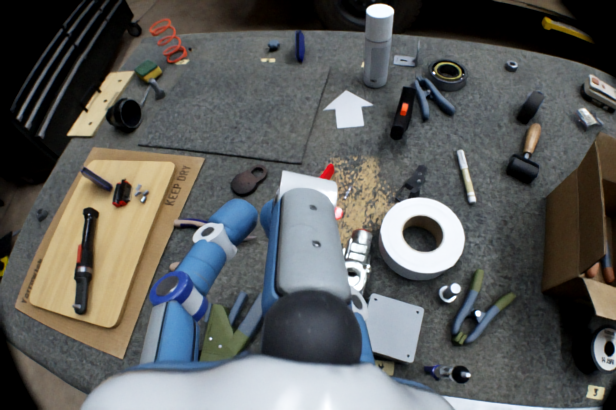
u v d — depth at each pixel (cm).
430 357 50.4
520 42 201.7
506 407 45.2
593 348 42.5
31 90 138.1
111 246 64.1
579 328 49.0
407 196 64.1
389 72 81.3
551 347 48.5
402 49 85.4
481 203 61.7
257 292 58.3
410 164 67.5
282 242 6.4
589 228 41.7
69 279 61.6
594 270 50.8
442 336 51.6
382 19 61.2
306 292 5.2
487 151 67.2
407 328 48.2
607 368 40.6
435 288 55.3
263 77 84.6
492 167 65.2
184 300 11.2
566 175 62.6
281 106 78.6
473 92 75.6
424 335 52.0
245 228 14.9
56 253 64.9
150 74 88.3
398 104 71.0
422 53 84.0
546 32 207.0
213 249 13.2
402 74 80.6
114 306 58.0
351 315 5.1
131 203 68.6
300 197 7.8
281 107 78.4
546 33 206.4
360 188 66.1
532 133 65.0
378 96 77.6
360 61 84.5
